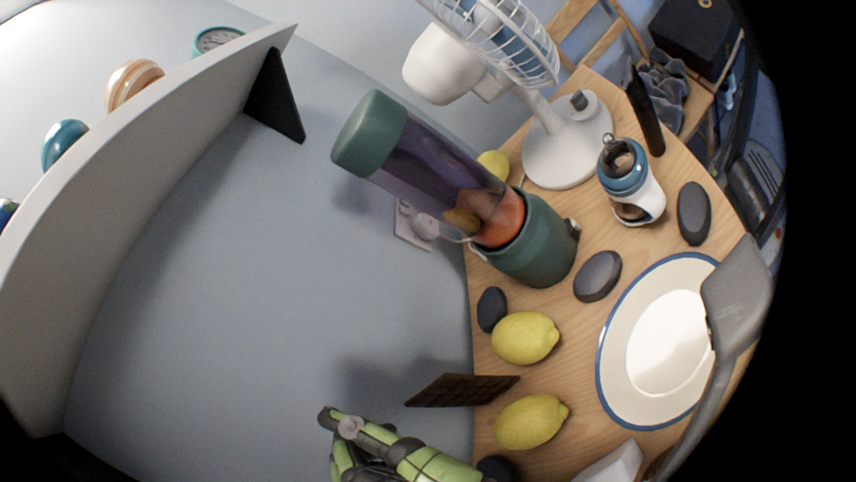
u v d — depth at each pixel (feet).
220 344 0.746
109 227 0.521
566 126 1.222
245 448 0.523
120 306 0.591
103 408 0.316
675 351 0.316
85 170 0.344
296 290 1.060
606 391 0.478
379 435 0.326
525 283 1.090
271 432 0.614
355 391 0.882
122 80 0.652
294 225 1.264
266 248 1.105
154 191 0.780
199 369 0.642
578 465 0.344
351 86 2.623
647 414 0.254
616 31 1.865
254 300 0.930
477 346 1.231
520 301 1.164
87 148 0.353
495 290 1.267
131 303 0.626
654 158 0.736
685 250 0.466
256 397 0.684
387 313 1.225
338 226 1.414
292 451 0.592
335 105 2.196
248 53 1.013
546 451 0.515
